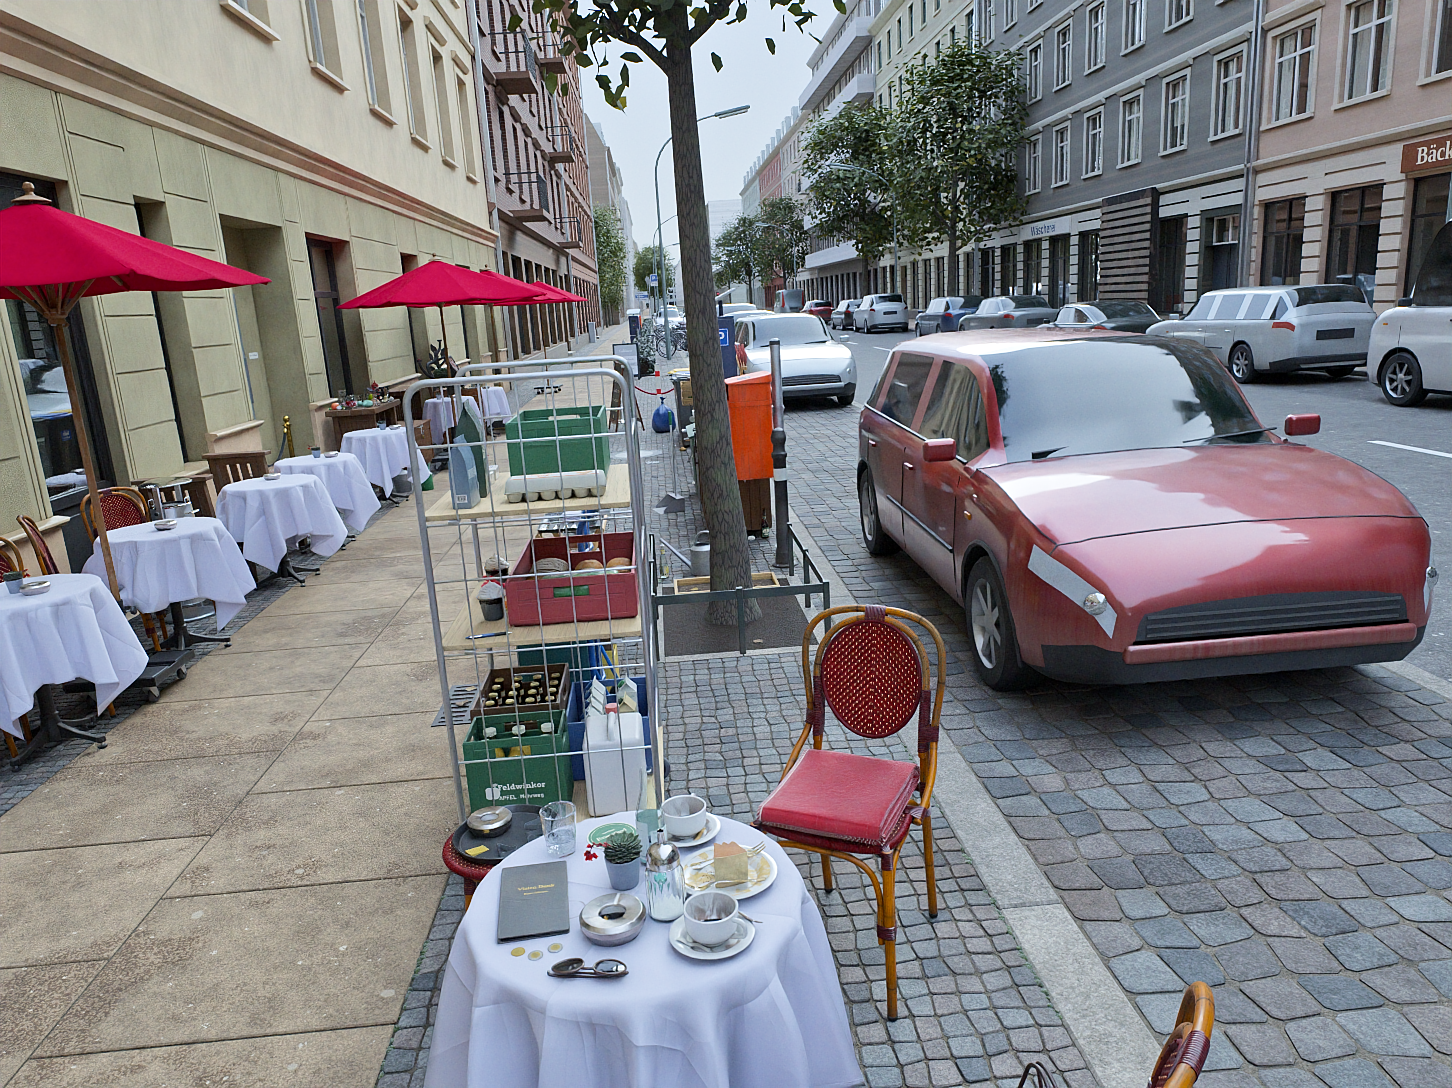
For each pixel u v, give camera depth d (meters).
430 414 13.275
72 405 4.837
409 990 2.780
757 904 1.801
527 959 1.690
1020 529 4.112
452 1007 1.832
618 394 14.762
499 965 1.675
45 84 6.154
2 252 4.215
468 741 3.193
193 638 5.822
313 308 10.764
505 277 15.314
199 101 7.973
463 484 2.970
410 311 15.976
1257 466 4.387
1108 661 3.835
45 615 4.210
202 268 4.937
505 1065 1.680
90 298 6.521
